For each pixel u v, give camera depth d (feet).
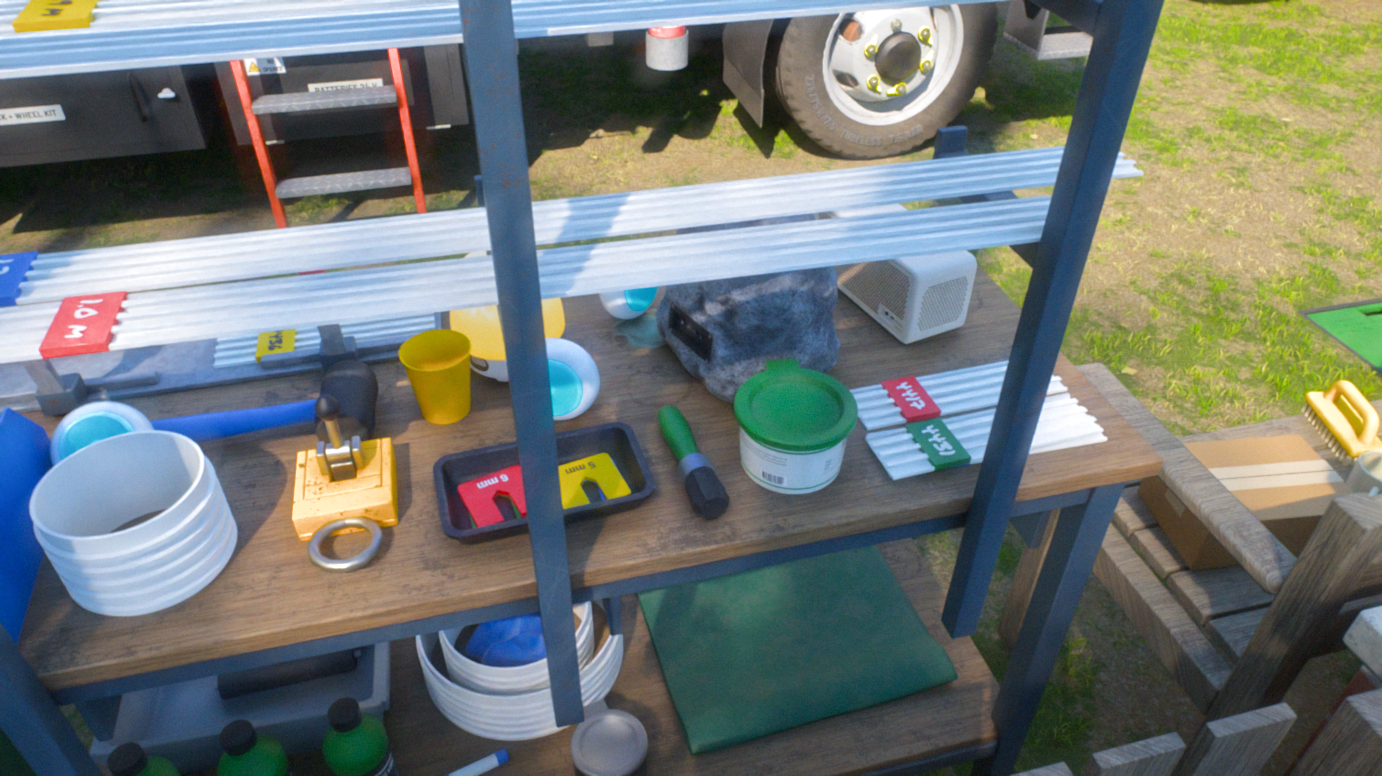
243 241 2.625
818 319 3.563
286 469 3.387
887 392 3.727
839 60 10.763
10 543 2.862
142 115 8.624
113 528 3.150
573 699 3.257
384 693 4.305
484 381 3.794
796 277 3.408
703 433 3.563
